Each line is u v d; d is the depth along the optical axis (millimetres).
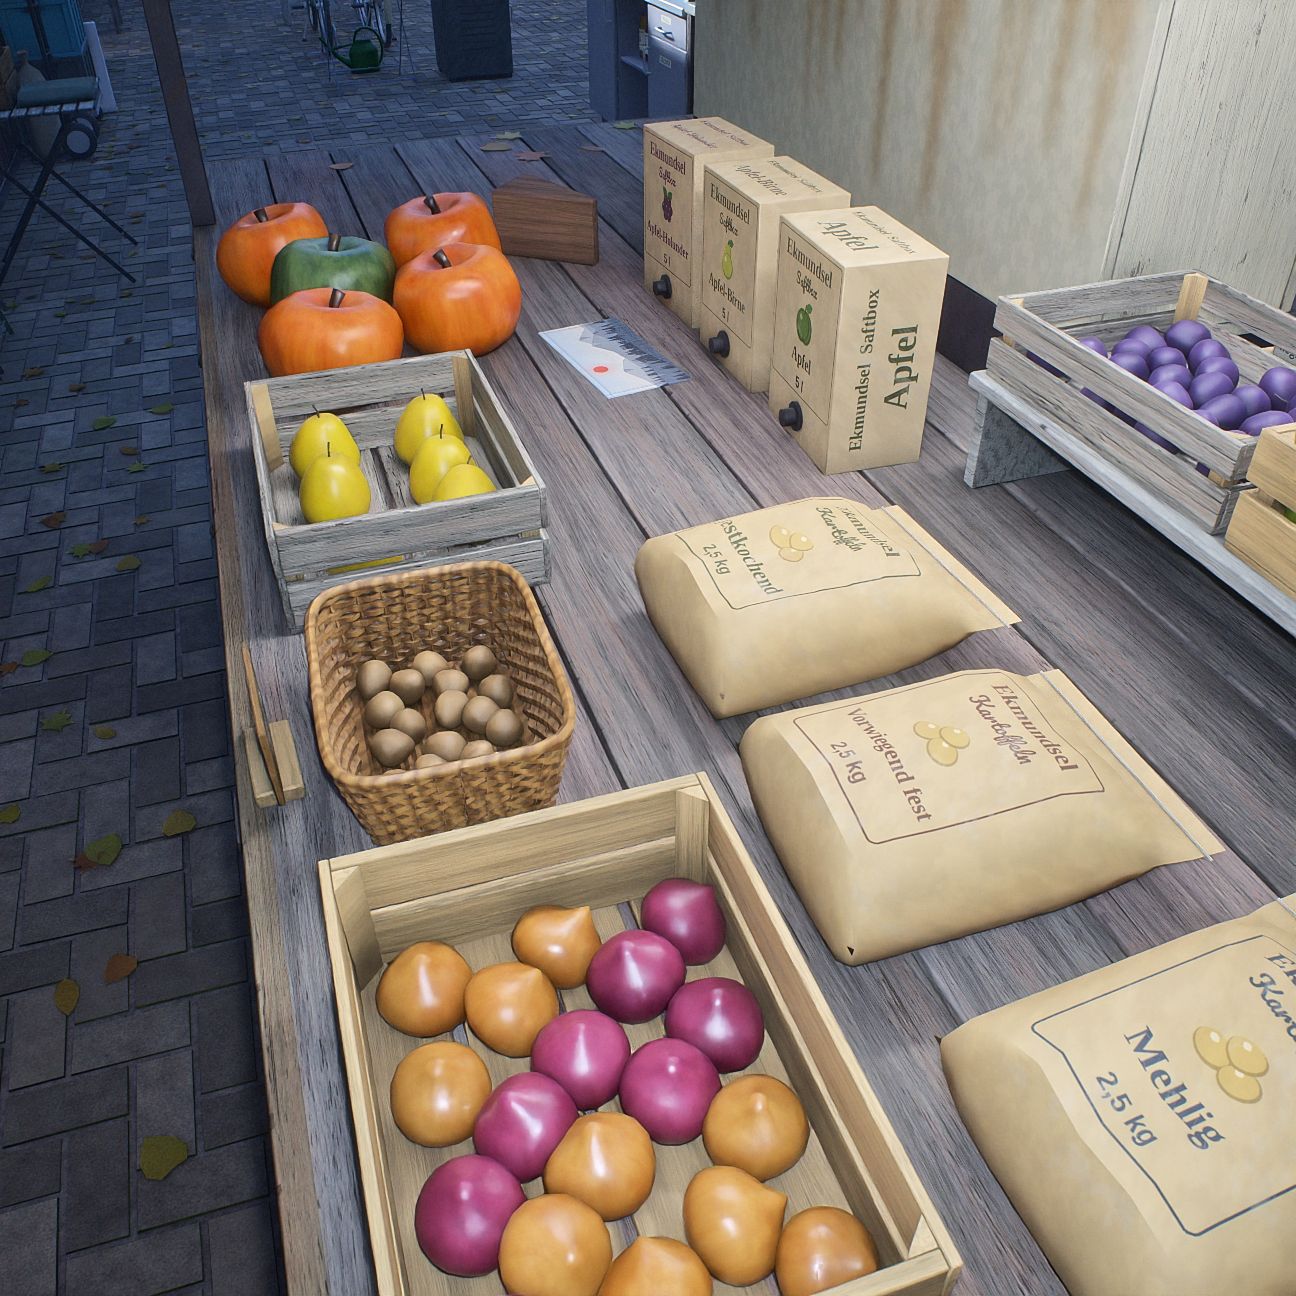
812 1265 592
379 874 751
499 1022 718
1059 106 1291
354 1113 601
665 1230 657
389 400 1384
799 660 975
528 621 996
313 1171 695
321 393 1350
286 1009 787
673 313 1773
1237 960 668
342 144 6540
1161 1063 614
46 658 2753
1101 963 811
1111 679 1062
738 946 787
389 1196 635
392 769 961
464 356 1373
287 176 2407
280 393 1333
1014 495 1337
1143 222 1266
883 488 1343
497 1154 656
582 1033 697
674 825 815
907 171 1621
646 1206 668
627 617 1144
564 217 1907
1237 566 961
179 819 2319
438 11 7673
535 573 1178
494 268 1572
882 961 814
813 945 826
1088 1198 579
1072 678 1065
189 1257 1628
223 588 1193
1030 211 1383
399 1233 648
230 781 2410
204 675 2698
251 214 1792
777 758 838
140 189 5875
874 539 1038
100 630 2836
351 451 1311
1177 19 1132
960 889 763
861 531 1054
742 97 2084
